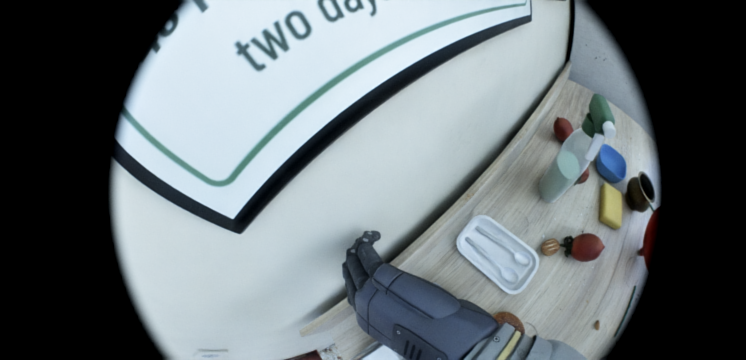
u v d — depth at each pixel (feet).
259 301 0.563
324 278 0.760
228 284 0.407
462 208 0.914
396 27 0.239
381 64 0.278
